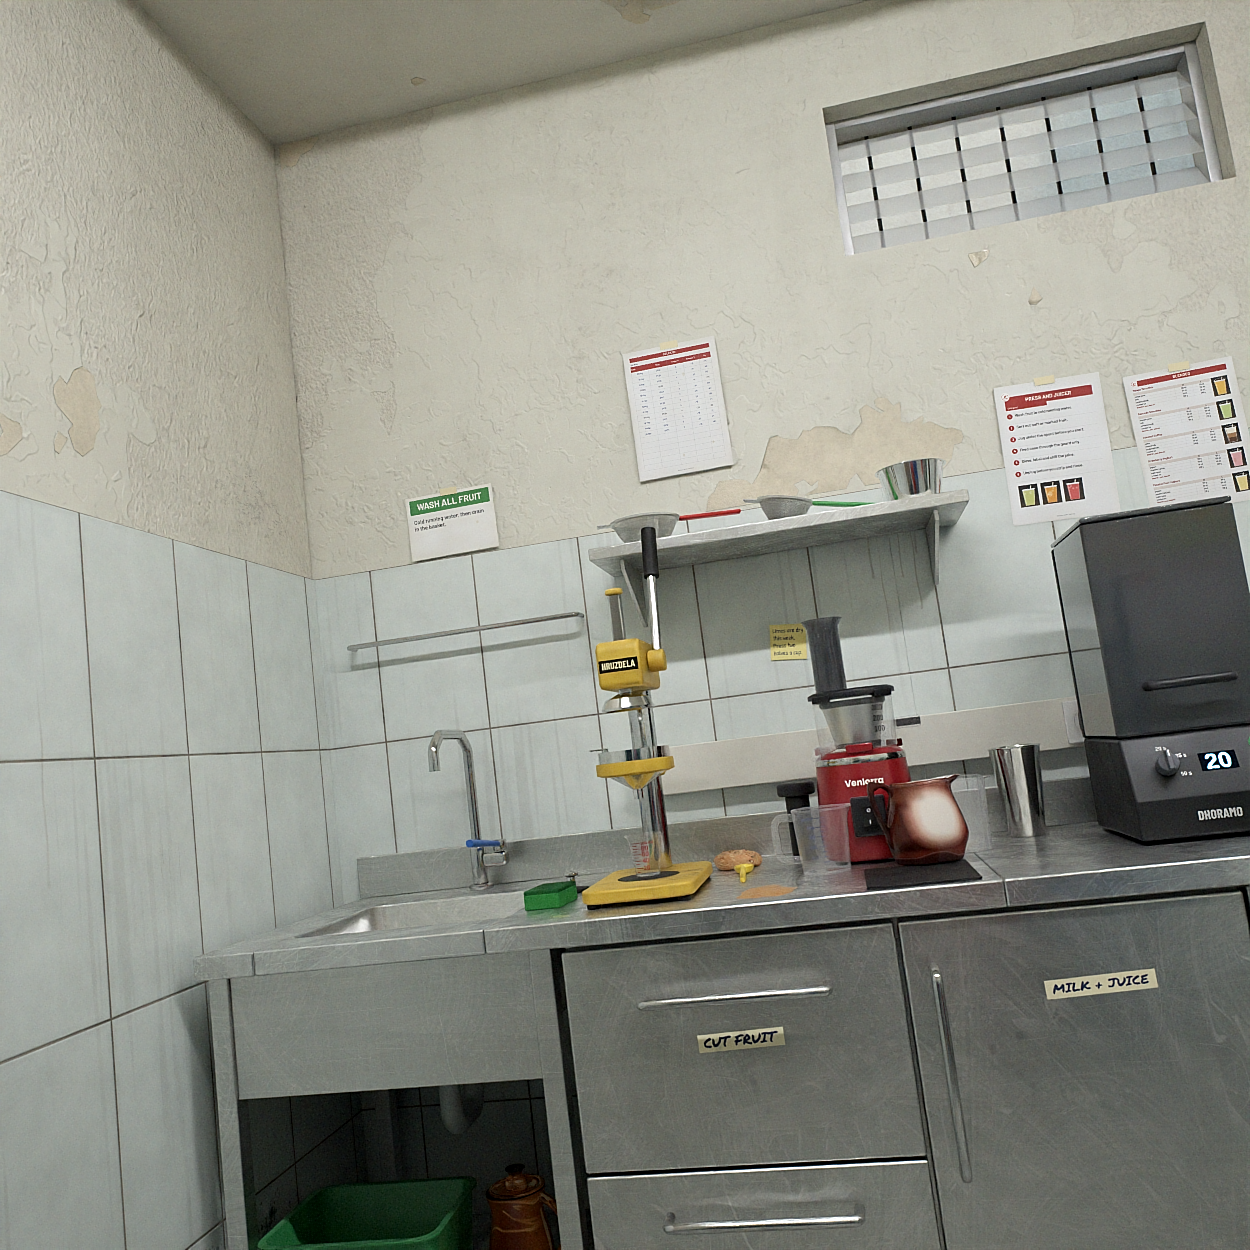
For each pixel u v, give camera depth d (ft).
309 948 5.716
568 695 7.798
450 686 7.979
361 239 8.493
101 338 6.146
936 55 7.737
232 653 6.980
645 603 7.752
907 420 7.534
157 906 5.877
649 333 7.960
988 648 7.265
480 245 8.290
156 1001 5.756
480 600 7.996
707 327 7.878
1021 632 7.233
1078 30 7.557
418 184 8.441
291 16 7.310
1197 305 7.232
